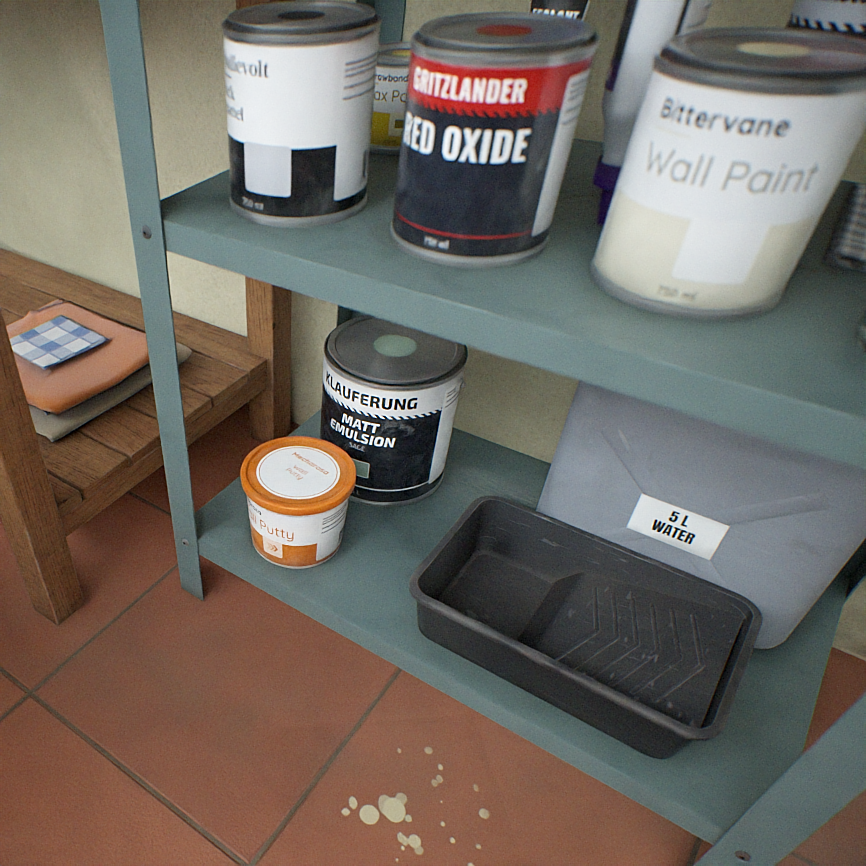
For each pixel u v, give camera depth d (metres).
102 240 1.155
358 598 0.722
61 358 0.880
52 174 1.142
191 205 0.573
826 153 0.354
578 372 0.415
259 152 0.506
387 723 0.733
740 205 0.371
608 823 0.651
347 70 0.471
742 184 0.365
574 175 0.587
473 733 0.721
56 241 1.232
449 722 0.731
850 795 0.455
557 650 0.629
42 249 1.270
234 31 0.470
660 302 0.417
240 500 0.835
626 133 0.457
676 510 0.618
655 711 0.545
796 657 0.651
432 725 0.729
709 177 0.370
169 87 0.910
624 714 0.569
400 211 0.487
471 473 0.853
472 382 0.874
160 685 0.777
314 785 0.688
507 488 0.831
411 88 0.441
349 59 0.467
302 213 0.526
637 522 0.648
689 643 0.608
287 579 0.744
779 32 0.391
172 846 0.652
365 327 0.789
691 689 0.573
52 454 0.837
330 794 0.681
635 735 0.578
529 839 0.644
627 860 0.628
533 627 0.671
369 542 0.777
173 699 0.763
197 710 0.753
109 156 1.042
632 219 0.411
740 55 0.363
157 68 0.906
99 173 1.075
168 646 0.814
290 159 0.501
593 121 0.645
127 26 0.473
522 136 0.419
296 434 0.922
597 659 0.613
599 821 0.653
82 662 0.802
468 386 0.881
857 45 0.365
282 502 0.692
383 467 0.779
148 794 0.689
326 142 0.495
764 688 0.630
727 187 0.368
